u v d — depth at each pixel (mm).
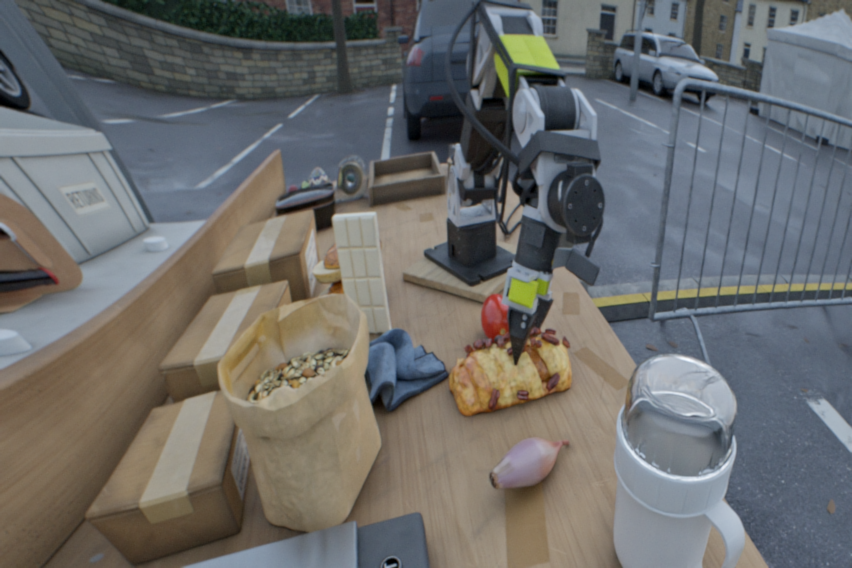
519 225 1075
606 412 632
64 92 2618
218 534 402
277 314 446
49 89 2581
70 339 415
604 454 576
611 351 735
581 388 661
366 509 471
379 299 664
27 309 824
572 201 506
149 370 506
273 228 725
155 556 373
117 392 450
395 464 520
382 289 657
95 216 1058
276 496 406
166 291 559
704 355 2433
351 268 630
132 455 383
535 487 526
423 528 428
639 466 373
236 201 831
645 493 381
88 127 2703
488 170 752
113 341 455
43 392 379
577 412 624
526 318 565
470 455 546
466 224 809
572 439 587
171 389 468
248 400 409
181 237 1212
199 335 507
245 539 414
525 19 565
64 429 389
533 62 530
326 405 387
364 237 606
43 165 972
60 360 397
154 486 361
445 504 492
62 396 392
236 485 423
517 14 564
